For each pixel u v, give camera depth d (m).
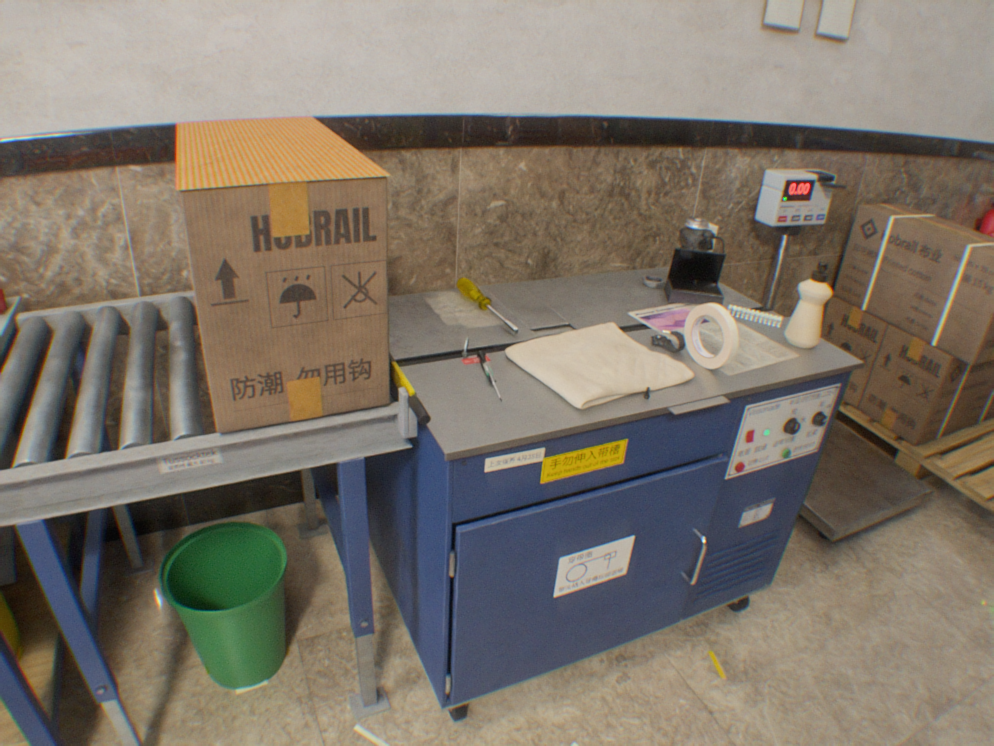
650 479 1.144
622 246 1.966
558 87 1.660
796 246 2.289
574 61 1.642
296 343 0.906
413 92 1.517
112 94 1.253
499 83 1.592
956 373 2.036
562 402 1.058
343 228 0.856
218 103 1.352
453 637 1.131
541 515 1.064
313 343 0.917
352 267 0.888
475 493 0.999
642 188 1.895
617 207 1.891
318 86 1.423
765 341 1.314
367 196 0.849
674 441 1.141
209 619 1.207
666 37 1.712
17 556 1.414
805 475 1.397
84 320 1.292
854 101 2.105
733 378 1.165
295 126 1.189
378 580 1.675
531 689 1.418
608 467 1.099
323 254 0.862
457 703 1.231
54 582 0.897
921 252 2.025
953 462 2.070
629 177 1.859
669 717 1.368
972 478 1.993
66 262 1.350
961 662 1.495
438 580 1.102
